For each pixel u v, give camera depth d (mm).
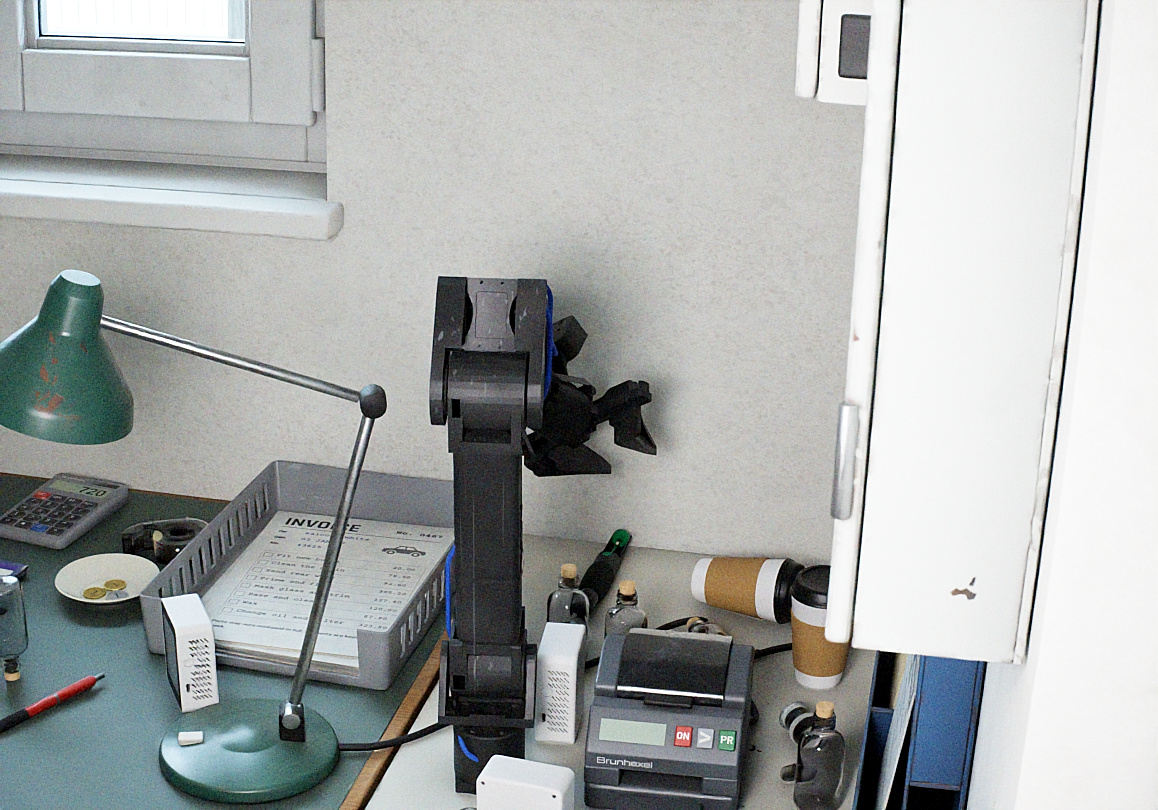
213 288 2058
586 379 2005
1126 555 697
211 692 1696
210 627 1674
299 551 1984
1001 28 692
